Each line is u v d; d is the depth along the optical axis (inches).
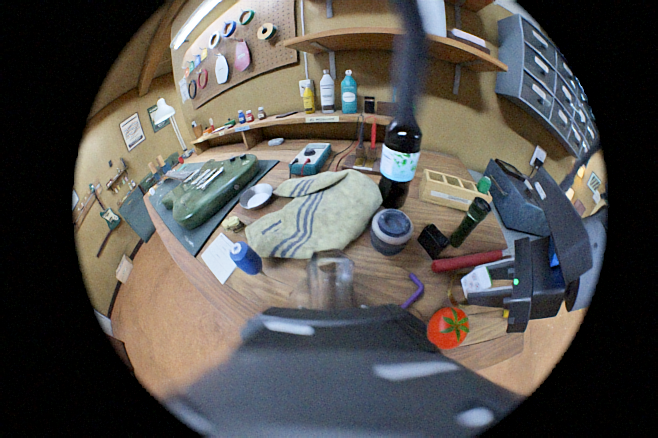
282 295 7.28
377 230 8.20
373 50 13.18
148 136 37.59
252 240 9.81
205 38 9.31
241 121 22.76
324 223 9.81
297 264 8.77
